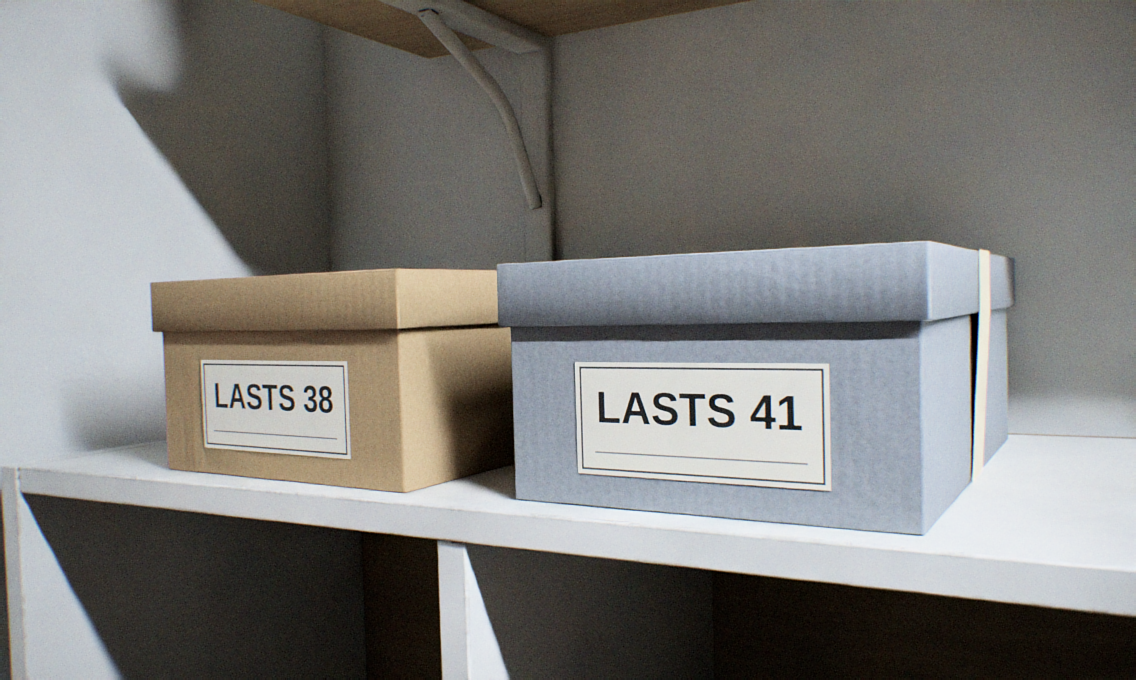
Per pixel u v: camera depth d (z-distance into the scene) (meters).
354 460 0.560
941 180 0.733
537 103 0.882
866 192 0.759
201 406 0.628
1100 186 0.683
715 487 0.459
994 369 0.610
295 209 0.980
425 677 0.961
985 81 0.715
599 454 0.488
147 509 0.772
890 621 0.744
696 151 0.824
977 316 0.548
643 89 0.844
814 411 0.434
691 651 0.770
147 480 0.617
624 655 0.666
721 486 0.458
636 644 0.683
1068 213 0.693
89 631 0.728
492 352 0.610
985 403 0.557
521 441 0.511
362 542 0.991
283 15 0.967
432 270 0.555
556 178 0.890
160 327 0.639
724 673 0.810
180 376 0.638
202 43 0.881
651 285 0.465
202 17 0.881
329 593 0.950
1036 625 0.695
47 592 0.700
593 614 0.627
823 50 0.769
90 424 0.784
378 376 0.548
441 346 0.569
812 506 0.437
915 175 0.741
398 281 0.532
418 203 0.965
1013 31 0.704
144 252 0.828
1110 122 0.678
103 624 0.738
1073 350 0.696
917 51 0.736
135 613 0.762
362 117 0.994
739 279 0.443
